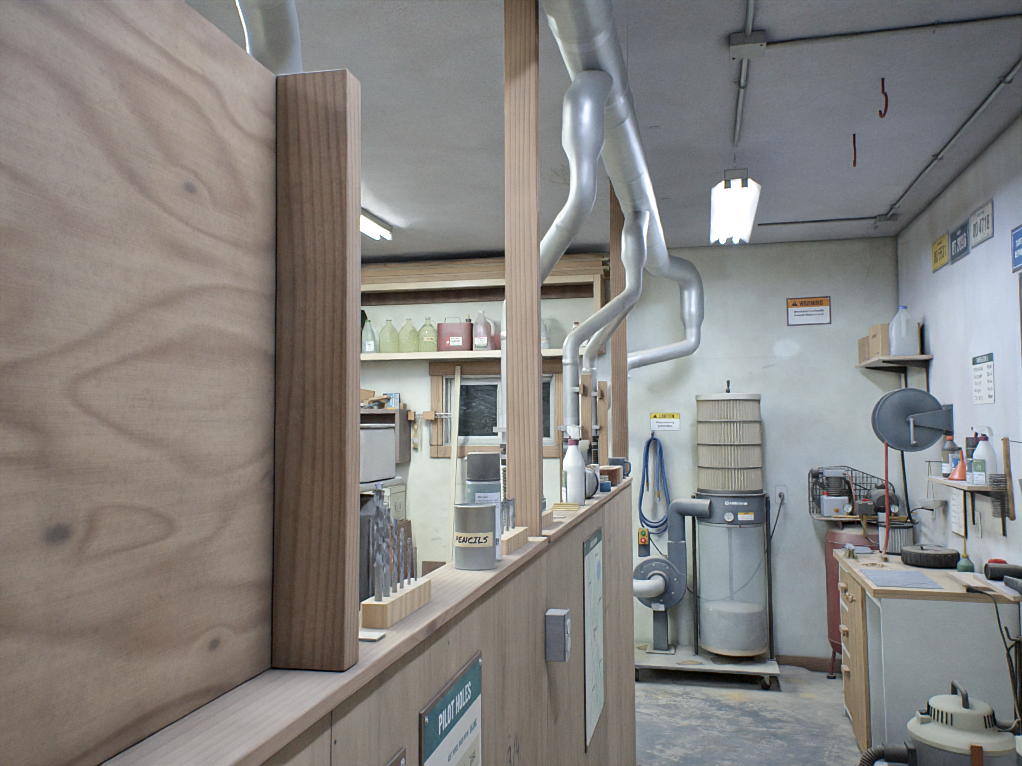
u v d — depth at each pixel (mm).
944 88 3203
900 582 3847
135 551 698
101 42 671
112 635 671
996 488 3643
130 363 695
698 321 5552
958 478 3973
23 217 591
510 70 2022
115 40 687
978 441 3877
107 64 677
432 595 1285
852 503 5600
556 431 6103
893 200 4783
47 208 612
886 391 5662
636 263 3518
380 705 969
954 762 3186
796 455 5762
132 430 696
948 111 3438
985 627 3617
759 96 3248
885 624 3699
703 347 5928
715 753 4262
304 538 905
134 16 711
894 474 5626
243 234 867
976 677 3615
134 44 710
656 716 4792
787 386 5796
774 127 3587
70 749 628
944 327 4605
